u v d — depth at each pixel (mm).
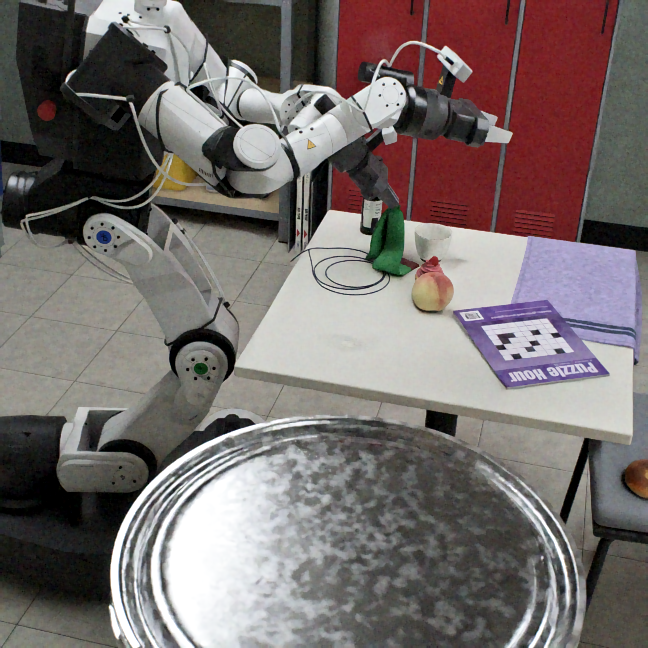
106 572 2347
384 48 3451
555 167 3508
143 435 2368
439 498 1392
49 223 2083
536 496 1402
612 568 2572
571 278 2269
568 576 1287
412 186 3671
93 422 2509
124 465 2352
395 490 1403
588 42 3281
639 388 3248
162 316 2206
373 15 3406
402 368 1953
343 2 3410
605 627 2409
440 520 1355
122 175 2005
